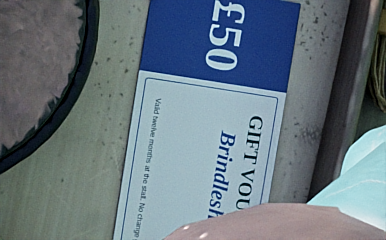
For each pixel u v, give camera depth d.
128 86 0.410
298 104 0.426
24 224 0.407
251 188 0.425
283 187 0.429
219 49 0.415
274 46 0.420
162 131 0.414
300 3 0.422
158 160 0.415
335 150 0.407
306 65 0.425
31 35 0.283
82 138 0.409
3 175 0.403
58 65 0.285
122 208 0.414
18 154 0.289
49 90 0.286
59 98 0.286
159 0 0.408
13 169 0.404
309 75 0.426
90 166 0.411
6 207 0.405
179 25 0.411
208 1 0.412
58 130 0.406
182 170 0.417
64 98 0.290
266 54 0.420
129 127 0.412
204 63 0.415
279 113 0.424
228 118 0.419
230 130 0.420
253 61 0.419
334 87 0.424
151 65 0.410
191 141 0.417
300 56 0.424
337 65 0.425
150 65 0.410
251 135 0.422
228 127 0.420
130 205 0.414
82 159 0.410
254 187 0.425
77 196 0.411
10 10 0.281
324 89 0.428
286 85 0.423
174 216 0.419
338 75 0.421
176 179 0.417
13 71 0.283
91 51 0.290
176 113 0.414
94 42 0.290
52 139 0.406
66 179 0.409
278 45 0.420
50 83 0.285
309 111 0.428
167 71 0.412
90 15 0.288
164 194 0.417
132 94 0.411
